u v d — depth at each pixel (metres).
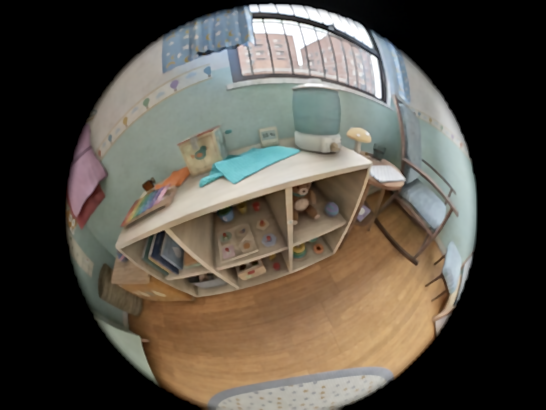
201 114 0.375
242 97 0.382
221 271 0.515
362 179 0.381
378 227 0.854
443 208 0.313
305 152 0.394
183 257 0.510
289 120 0.506
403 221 0.825
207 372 0.257
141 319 0.416
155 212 0.284
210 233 0.553
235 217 0.653
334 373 0.224
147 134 0.310
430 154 0.428
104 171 0.219
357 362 0.231
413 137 0.367
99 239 0.374
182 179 0.373
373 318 0.419
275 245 0.514
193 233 0.390
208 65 0.224
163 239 0.427
